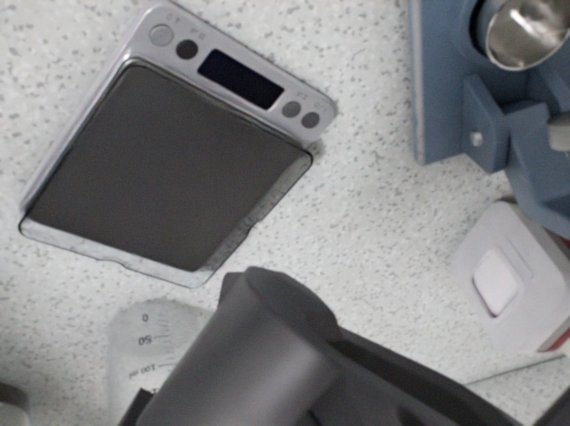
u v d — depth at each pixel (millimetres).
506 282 392
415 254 422
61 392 422
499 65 289
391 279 433
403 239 408
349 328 459
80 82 279
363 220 386
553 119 270
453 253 432
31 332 376
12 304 357
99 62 275
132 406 134
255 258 384
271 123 309
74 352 398
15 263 338
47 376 407
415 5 283
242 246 374
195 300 395
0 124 282
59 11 256
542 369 567
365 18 294
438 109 325
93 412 446
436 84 314
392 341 486
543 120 309
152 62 271
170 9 259
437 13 287
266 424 57
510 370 570
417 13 285
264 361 57
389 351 99
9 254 332
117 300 377
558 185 305
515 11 294
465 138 338
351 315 449
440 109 326
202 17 273
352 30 297
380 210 384
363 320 457
